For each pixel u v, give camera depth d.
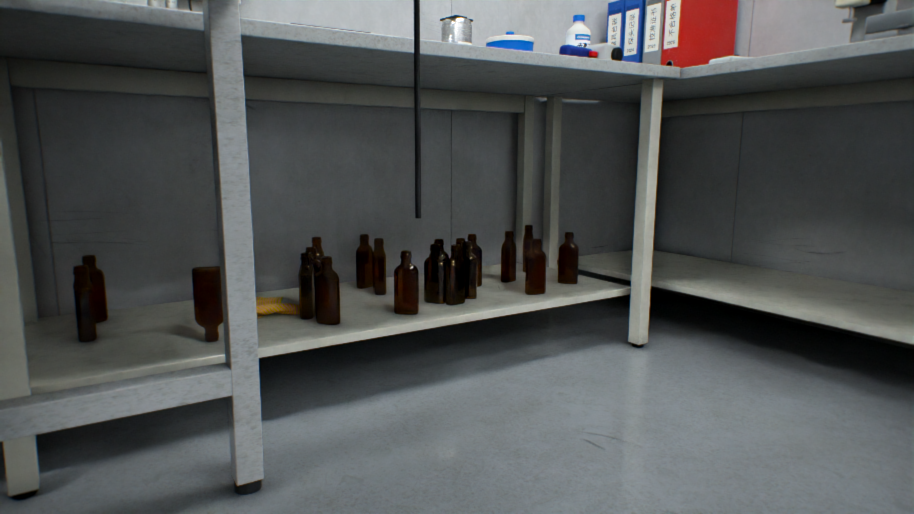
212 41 0.916
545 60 1.446
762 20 2.149
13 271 0.985
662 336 1.940
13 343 0.998
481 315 1.564
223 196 0.954
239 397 1.012
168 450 1.199
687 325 2.066
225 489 1.060
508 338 1.912
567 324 2.071
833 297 1.738
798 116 2.072
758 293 1.782
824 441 1.247
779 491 1.062
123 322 1.469
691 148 2.423
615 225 2.582
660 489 1.062
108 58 1.378
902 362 1.720
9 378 1.003
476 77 1.660
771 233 2.182
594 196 2.494
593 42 2.375
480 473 1.109
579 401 1.431
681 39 2.062
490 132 2.180
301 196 1.849
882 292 1.803
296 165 1.828
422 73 1.579
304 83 1.738
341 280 1.956
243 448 1.028
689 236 2.464
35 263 1.524
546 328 2.023
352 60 1.364
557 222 2.288
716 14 2.133
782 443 1.235
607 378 1.577
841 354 1.781
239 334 0.997
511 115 2.218
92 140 1.550
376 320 1.483
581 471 1.118
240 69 0.941
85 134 1.541
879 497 1.051
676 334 1.963
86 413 0.902
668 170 2.521
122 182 1.596
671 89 1.991
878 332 1.439
